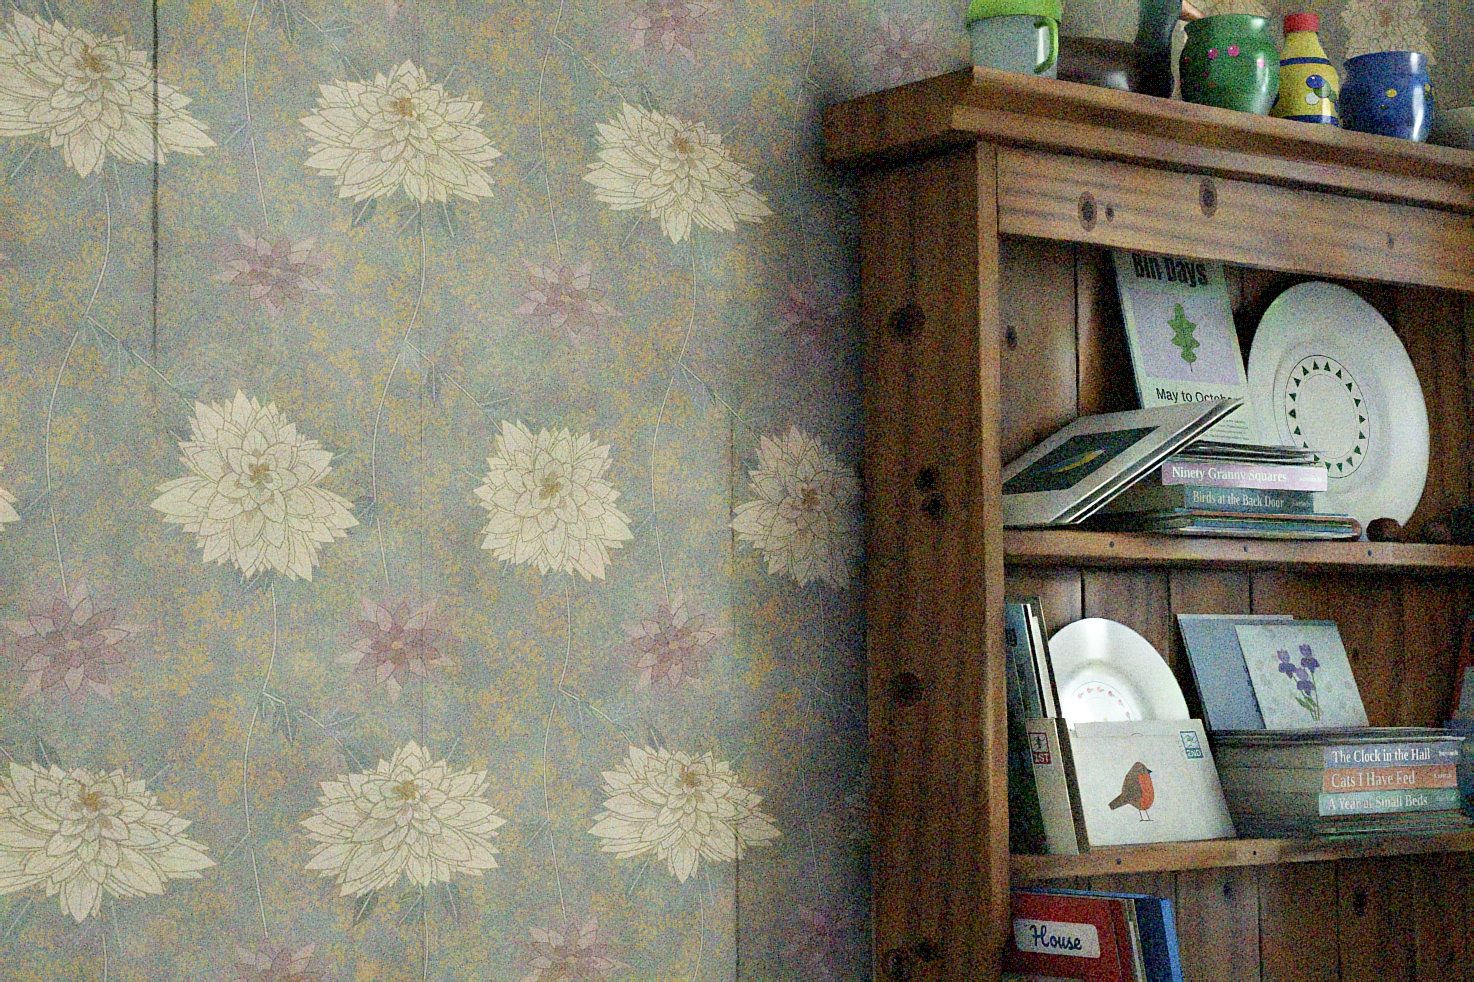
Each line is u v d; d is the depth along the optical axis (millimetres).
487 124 2228
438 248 2192
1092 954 2225
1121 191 2417
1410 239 2656
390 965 2123
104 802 1989
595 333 2279
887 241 2400
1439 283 2678
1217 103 2486
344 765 2110
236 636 2061
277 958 2065
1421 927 2810
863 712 2429
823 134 2444
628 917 2262
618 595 2276
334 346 2128
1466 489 2901
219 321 2070
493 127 2231
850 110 2383
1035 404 2527
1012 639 2304
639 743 2280
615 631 2272
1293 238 2552
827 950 2387
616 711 2268
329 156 2136
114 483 2009
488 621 2197
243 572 2068
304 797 2087
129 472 2017
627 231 2306
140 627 2014
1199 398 2600
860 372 2453
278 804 2073
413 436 2166
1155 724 2545
